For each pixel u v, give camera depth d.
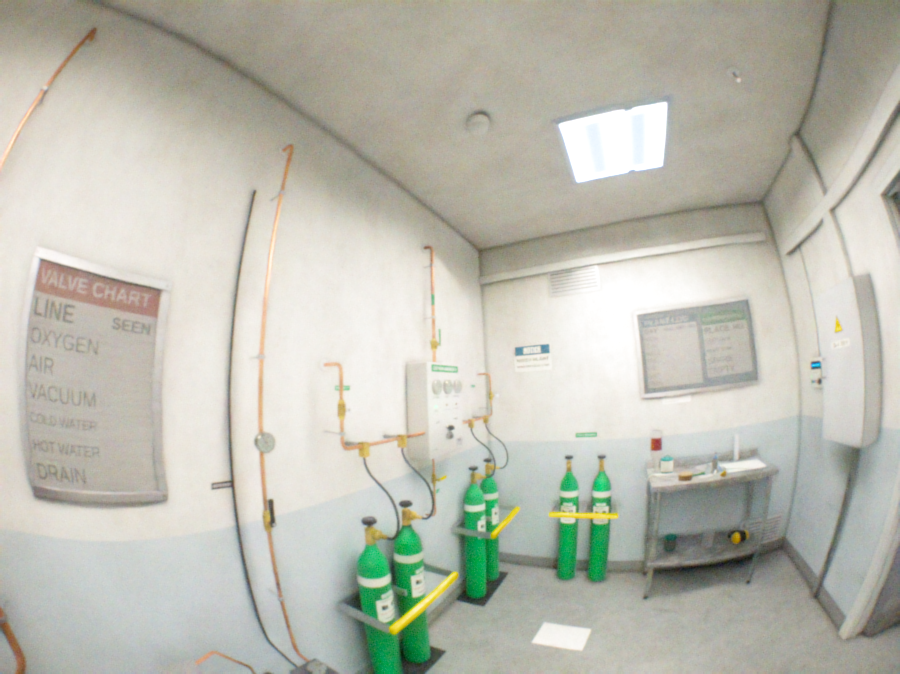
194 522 0.647
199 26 0.602
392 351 1.611
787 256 1.485
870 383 0.535
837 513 0.611
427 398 1.604
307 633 0.822
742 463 1.457
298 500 0.992
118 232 0.568
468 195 1.977
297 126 1.169
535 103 1.219
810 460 1.130
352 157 1.482
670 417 1.900
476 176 1.778
